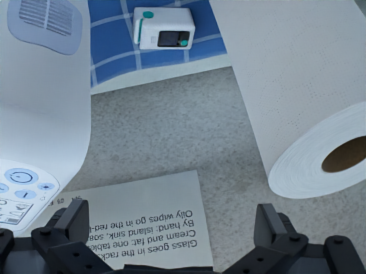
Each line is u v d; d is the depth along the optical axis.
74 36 0.285
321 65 0.194
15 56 0.244
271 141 0.211
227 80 0.499
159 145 0.461
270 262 0.114
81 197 0.436
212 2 0.314
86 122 0.246
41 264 0.144
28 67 0.243
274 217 0.162
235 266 0.114
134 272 0.123
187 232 0.385
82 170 0.461
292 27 0.219
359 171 0.233
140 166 0.448
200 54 0.462
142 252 0.381
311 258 0.130
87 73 0.273
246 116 0.459
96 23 0.414
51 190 0.260
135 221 0.405
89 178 0.452
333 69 0.189
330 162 0.232
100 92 0.501
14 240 0.150
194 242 0.377
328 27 0.206
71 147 0.233
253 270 0.110
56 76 0.251
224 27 0.285
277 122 0.207
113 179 0.445
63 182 0.253
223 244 0.370
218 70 0.512
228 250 0.365
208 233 0.381
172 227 0.392
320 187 0.241
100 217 0.416
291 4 0.228
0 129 0.213
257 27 0.241
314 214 0.364
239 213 0.387
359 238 0.331
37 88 0.237
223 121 0.462
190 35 0.394
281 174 0.216
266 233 0.158
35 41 0.259
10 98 0.222
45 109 0.230
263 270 0.110
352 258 0.115
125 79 0.486
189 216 0.396
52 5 0.293
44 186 0.252
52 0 0.301
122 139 0.477
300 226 0.360
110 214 0.416
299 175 0.220
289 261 0.122
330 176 0.230
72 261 0.119
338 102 0.178
